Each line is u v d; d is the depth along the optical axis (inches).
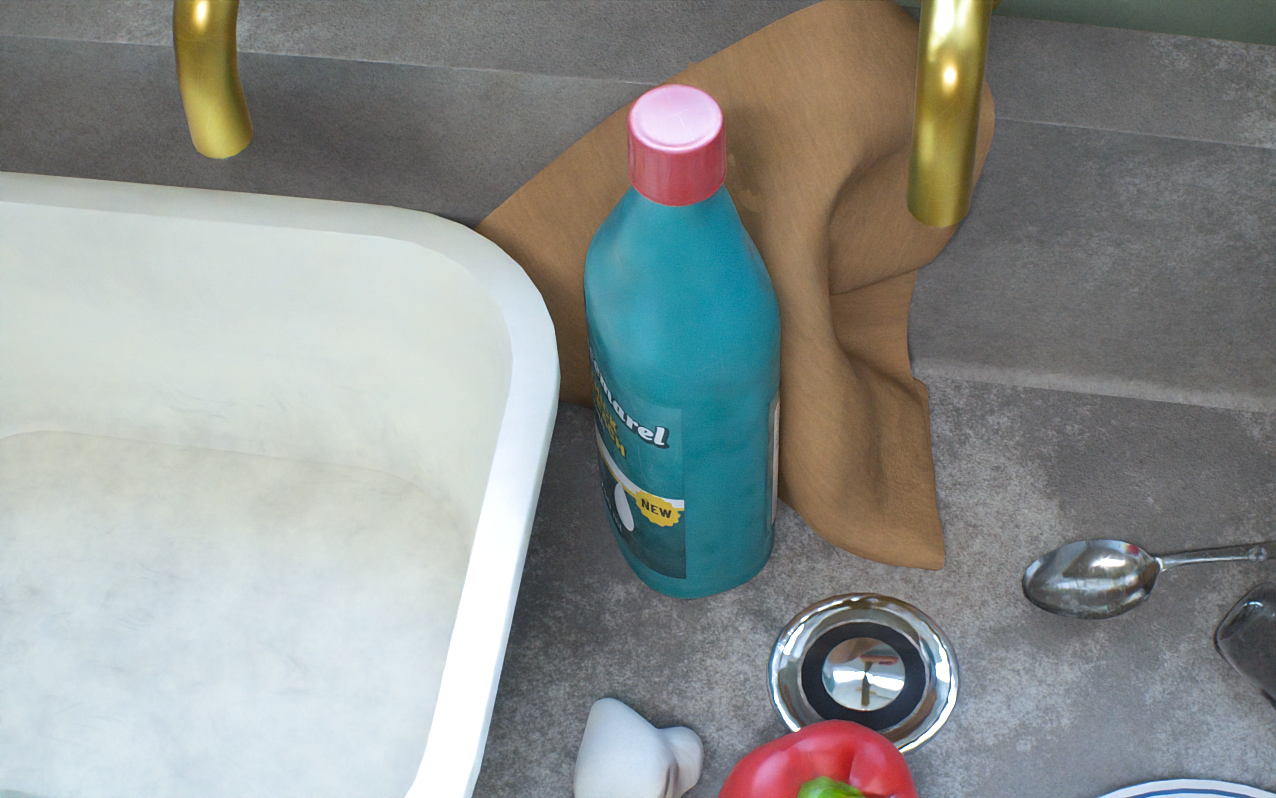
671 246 32.53
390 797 36.84
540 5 38.11
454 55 37.51
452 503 40.04
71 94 39.42
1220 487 39.83
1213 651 37.91
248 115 32.03
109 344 39.74
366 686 38.07
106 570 39.61
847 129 35.32
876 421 38.64
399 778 37.04
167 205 37.44
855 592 38.87
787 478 38.10
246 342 39.11
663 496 36.18
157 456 41.00
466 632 32.47
